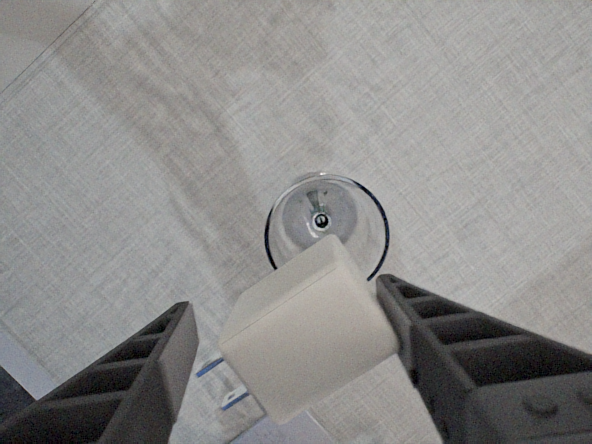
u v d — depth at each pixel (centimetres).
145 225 41.7
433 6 38.5
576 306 42.6
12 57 36.9
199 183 41.0
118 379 9.6
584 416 6.3
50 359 43.9
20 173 41.0
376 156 40.5
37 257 42.3
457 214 41.3
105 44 39.2
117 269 42.4
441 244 41.8
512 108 39.8
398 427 44.7
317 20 38.8
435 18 38.7
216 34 39.0
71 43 39.2
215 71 39.5
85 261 42.3
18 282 42.7
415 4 38.5
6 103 40.1
